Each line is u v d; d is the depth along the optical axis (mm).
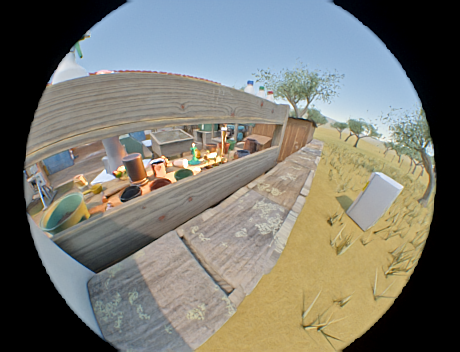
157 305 137
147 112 216
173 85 227
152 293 153
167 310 134
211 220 335
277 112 669
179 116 276
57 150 104
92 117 139
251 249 259
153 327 103
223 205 396
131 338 73
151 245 238
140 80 173
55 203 244
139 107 199
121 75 142
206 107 320
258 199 447
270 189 500
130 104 183
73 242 154
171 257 224
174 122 273
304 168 735
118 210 240
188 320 127
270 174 624
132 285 154
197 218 335
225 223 332
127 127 198
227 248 258
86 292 103
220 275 219
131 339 72
